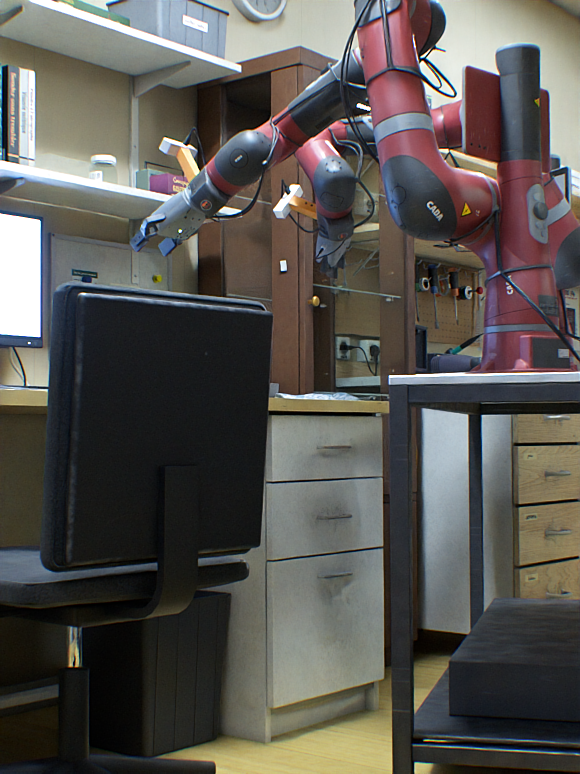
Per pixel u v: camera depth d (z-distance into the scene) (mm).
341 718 2888
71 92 3148
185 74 3290
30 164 2785
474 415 3293
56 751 2598
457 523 3616
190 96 3485
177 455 1915
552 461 3650
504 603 3021
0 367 2955
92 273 3173
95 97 3210
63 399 1788
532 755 2048
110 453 1820
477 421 3290
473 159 4185
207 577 2038
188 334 1916
